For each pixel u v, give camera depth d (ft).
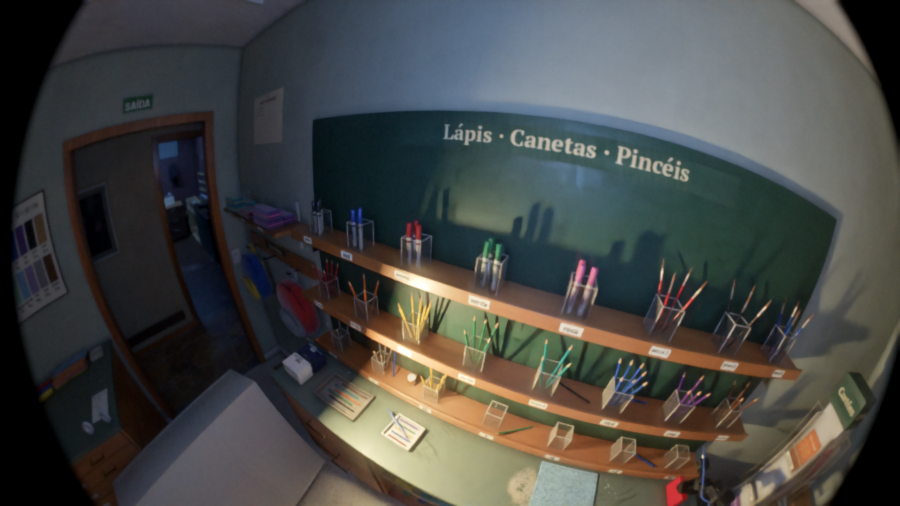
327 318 4.468
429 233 2.742
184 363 4.837
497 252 2.142
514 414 3.090
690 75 1.281
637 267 1.930
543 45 1.739
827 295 0.839
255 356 6.248
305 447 3.516
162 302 5.102
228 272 4.936
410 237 2.497
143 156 3.731
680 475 1.729
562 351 2.489
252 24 2.737
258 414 2.911
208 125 3.603
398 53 2.291
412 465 2.379
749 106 1.075
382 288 3.346
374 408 3.087
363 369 3.601
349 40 2.470
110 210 2.906
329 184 3.214
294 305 3.919
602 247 2.026
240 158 4.553
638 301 1.999
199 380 4.612
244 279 4.806
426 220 2.707
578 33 1.577
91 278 1.452
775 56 0.696
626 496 1.803
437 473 2.316
